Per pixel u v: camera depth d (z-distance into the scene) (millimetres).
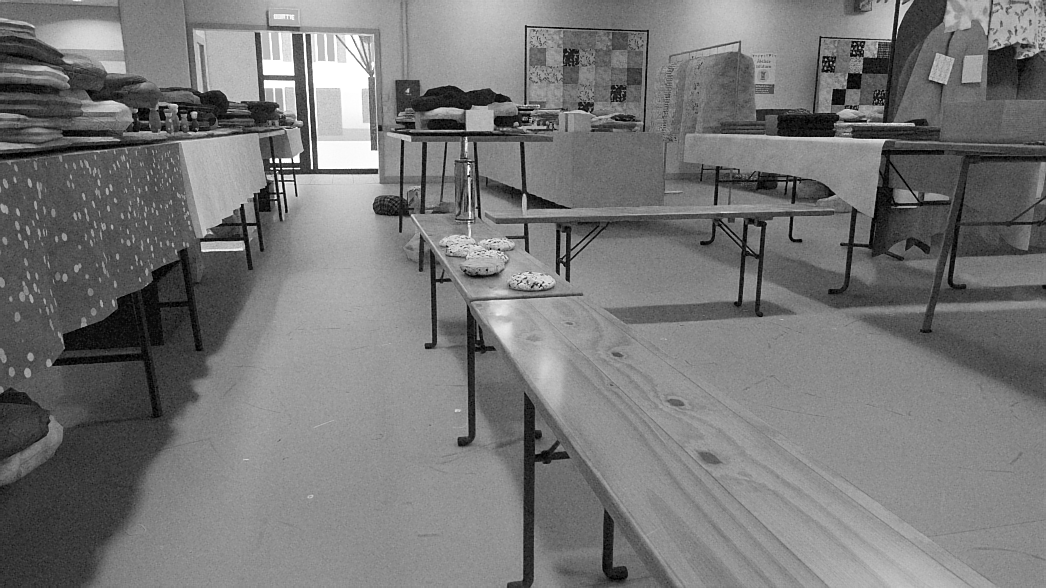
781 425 2089
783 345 2850
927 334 3011
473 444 1954
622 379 1053
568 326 1328
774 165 4150
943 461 1870
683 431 875
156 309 2775
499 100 4648
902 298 3639
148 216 1842
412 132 3934
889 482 1758
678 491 732
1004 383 2441
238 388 2357
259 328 3047
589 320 1370
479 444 1955
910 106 4310
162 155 2055
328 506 1634
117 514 1596
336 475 1778
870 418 2142
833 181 3596
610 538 1347
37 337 1100
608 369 1096
